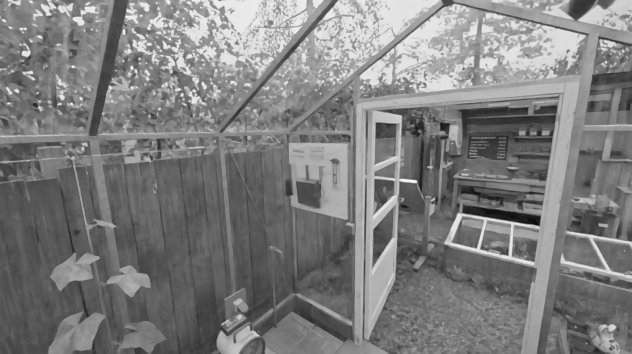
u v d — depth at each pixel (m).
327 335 2.123
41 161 1.214
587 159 7.029
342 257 3.351
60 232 1.244
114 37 0.767
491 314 2.320
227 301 1.813
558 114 1.095
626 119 6.843
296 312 2.407
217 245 1.939
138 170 1.481
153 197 1.558
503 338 2.052
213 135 1.626
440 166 5.065
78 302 1.323
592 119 7.237
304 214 2.740
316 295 2.528
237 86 2.522
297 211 2.640
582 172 7.129
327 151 1.913
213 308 1.965
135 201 1.484
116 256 1.277
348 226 1.849
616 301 2.145
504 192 5.878
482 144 4.740
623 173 4.757
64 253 1.263
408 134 5.380
